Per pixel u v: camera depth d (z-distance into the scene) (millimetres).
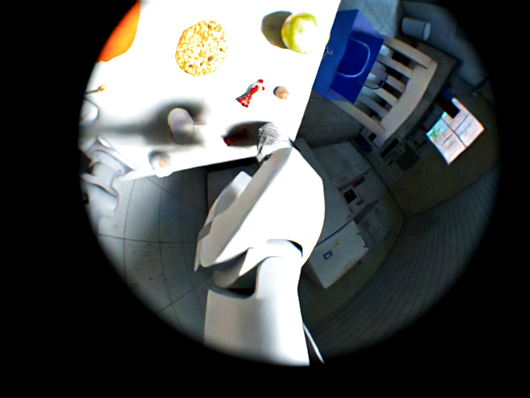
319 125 1468
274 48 124
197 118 153
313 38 85
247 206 50
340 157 1655
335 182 1309
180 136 115
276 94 186
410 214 1394
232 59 113
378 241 932
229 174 1176
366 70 255
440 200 778
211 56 91
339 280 751
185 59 72
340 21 139
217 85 132
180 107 120
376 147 1815
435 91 603
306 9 79
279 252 55
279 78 170
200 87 119
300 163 92
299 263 59
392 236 1213
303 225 71
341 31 154
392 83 247
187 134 125
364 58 242
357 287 634
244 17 70
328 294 605
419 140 1278
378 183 2110
